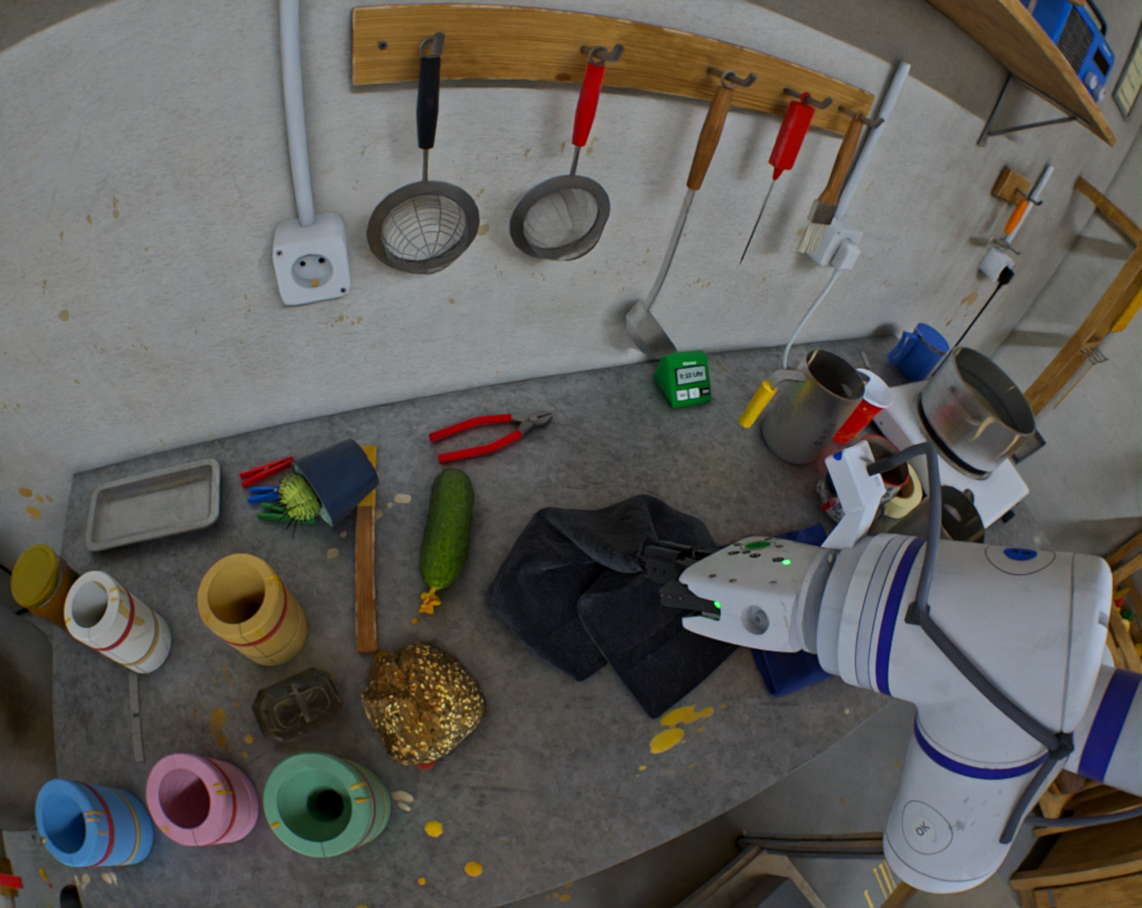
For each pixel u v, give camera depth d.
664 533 0.580
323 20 0.282
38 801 0.214
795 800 1.133
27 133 0.211
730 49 0.392
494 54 0.346
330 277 0.440
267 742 0.394
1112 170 0.747
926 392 0.730
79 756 0.318
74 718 0.339
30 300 0.322
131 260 0.363
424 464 0.618
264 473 0.561
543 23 0.333
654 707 0.477
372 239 0.435
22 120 0.199
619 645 0.510
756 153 0.534
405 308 0.560
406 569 0.533
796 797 1.138
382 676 0.436
